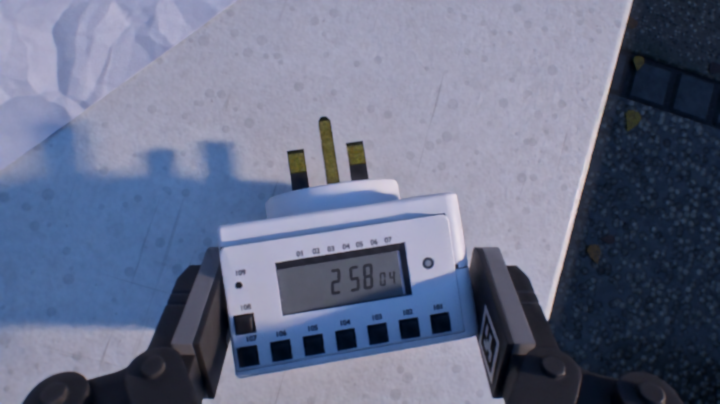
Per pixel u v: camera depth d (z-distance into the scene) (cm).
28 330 19.2
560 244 21.2
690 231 100.0
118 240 19.7
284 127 20.7
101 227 19.7
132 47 20.3
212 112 20.5
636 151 100.5
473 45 21.6
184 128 20.3
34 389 10.1
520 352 11.4
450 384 20.3
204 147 20.3
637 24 102.6
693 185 100.9
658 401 9.8
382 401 20.0
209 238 20.0
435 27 21.5
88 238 19.7
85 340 19.3
